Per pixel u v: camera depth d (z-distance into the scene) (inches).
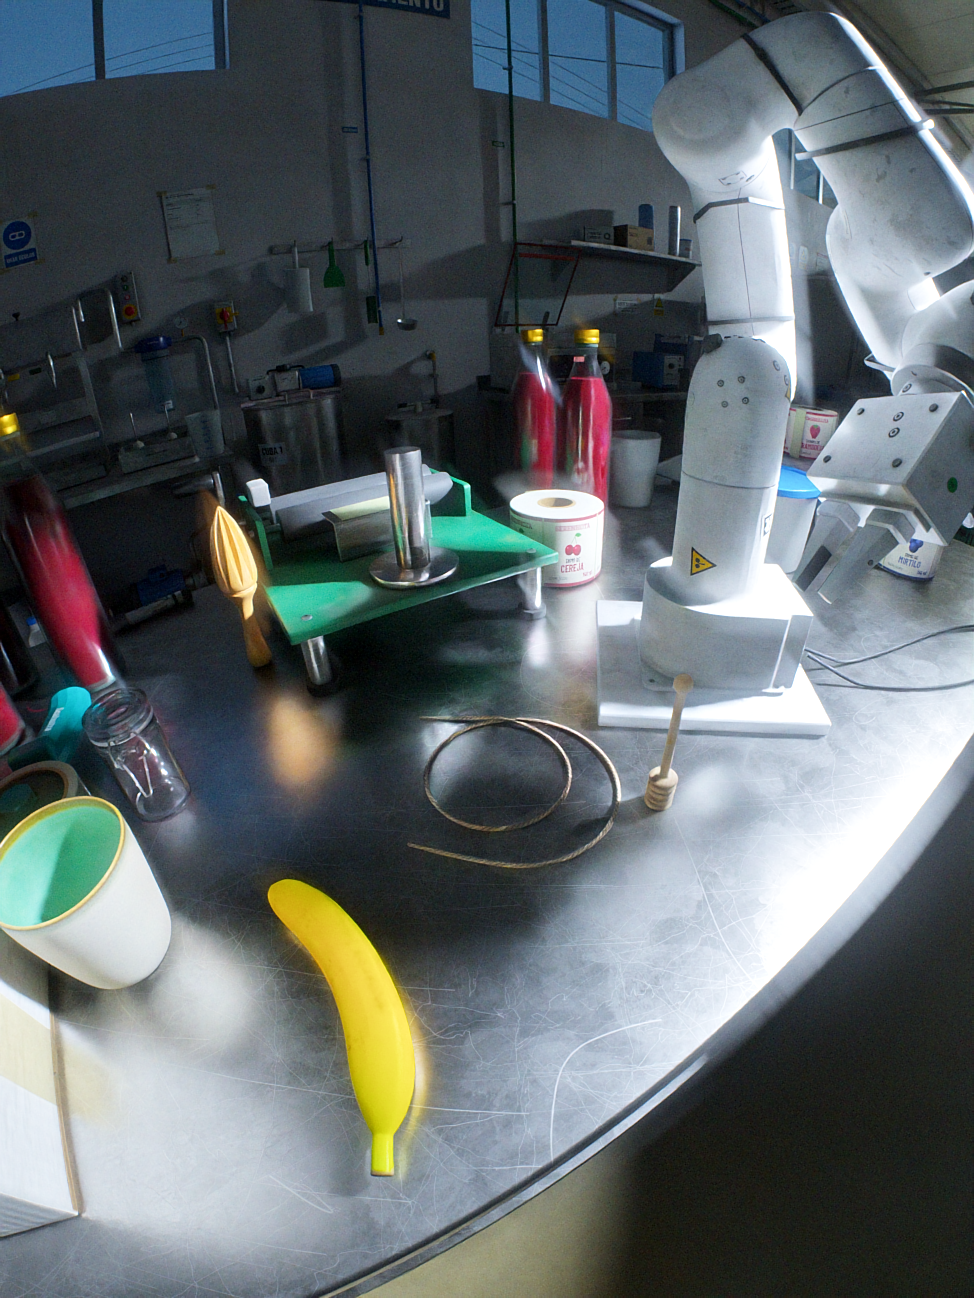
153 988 10.21
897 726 16.78
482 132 81.36
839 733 16.71
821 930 11.12
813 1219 24.61
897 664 19.90
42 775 13.09
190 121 57.26
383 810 14.95
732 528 15.66
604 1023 9.88
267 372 78.32
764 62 8.26
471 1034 9.80
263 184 69.19
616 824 14.29
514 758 16.57
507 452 122.74
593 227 97.53
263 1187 7.08
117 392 74.19
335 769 16.33
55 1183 5.90
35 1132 6.31
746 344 13.07
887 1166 26.34
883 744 16.10
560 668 20.45
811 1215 24.87
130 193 59.03
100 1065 8.52
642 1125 32.32
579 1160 25.37
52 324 56.15
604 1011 10.09
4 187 47.39
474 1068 9.21
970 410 9.28
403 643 22.28
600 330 119.07
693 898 12.22
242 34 52.17
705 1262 23.64
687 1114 32.61
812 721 16.50
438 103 74.41
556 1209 27.78
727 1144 30.31
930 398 10.03
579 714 18.19
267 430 75.22
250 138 63.67
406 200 82.67
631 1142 31.35
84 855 10.86
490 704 18.80
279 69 58.73
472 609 24.48
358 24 59.27
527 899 12.50
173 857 13.39
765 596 17.43
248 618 19.99
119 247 62.74
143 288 68.28
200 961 10.91
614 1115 8.33
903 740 16.18
